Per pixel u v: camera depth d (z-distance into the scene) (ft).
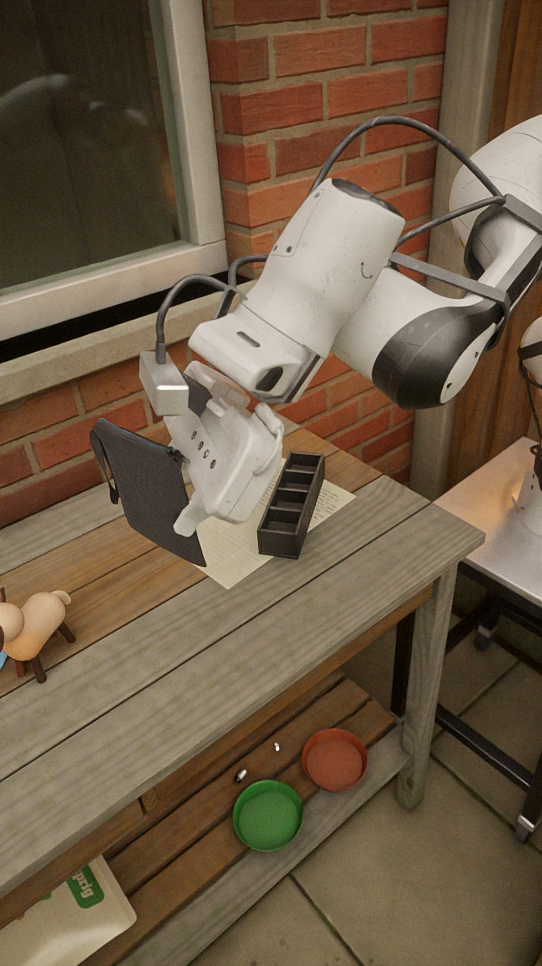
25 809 2.334
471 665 6.059
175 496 1.912
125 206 7.009
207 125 3.696
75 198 7.906
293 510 3.351
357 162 4.165
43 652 2.905
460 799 5.065
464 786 5.146
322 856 4.785
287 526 3.382
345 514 3.561
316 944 4.343
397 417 5.685
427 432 5.786
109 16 5.791
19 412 3.449
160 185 6.290
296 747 4.685
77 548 3.457
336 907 4.512
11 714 2.655
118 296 3.805
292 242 1.690
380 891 4.578
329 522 3.514
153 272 3.881
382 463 5.849
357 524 3.488
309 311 1.710
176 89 3.546
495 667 6.027
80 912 3.690
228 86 3.504
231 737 2.906
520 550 3.923
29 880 2.423
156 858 4.126
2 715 2.654
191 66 3.494
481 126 4.271
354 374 5.061
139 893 3.968
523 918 4.398
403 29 3.943
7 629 2.506
